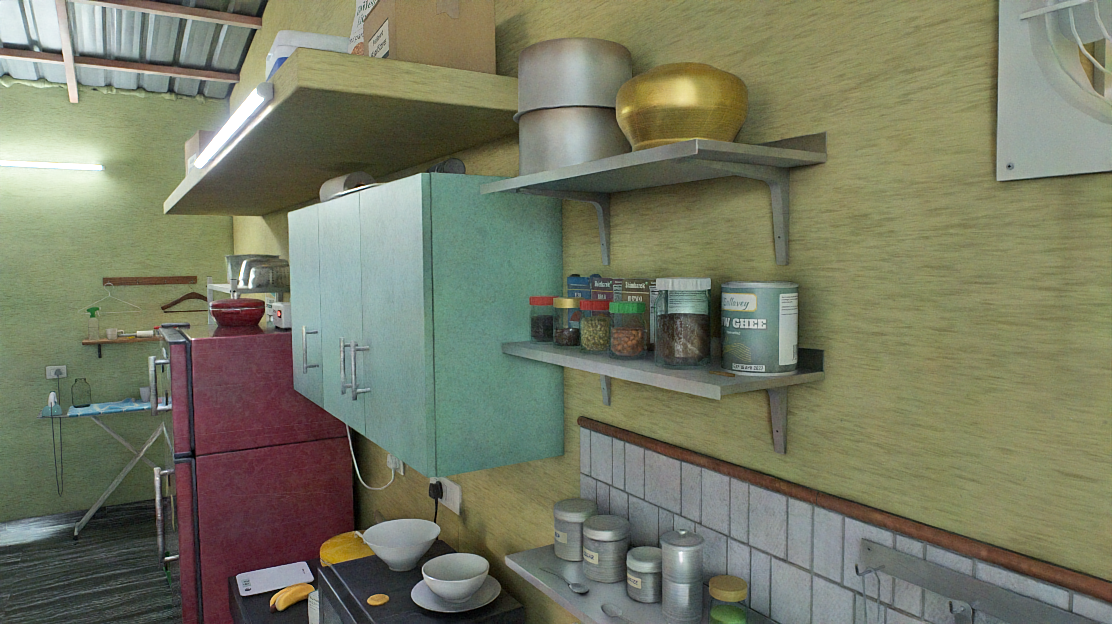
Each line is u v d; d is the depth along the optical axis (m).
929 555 0.860
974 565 0.816
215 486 2.434
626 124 1.013
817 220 0.988
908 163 0.872
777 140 1.040
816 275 0.994
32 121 4.851
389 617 1.516
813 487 1.011
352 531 2.474
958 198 0.822
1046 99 0.729
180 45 4.616
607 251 1.397
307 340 2.213
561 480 1.585
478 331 1.445
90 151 5.041
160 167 5.282
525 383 1.510
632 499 1.357
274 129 1.607
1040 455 0.758
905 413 0.888
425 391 1.392
